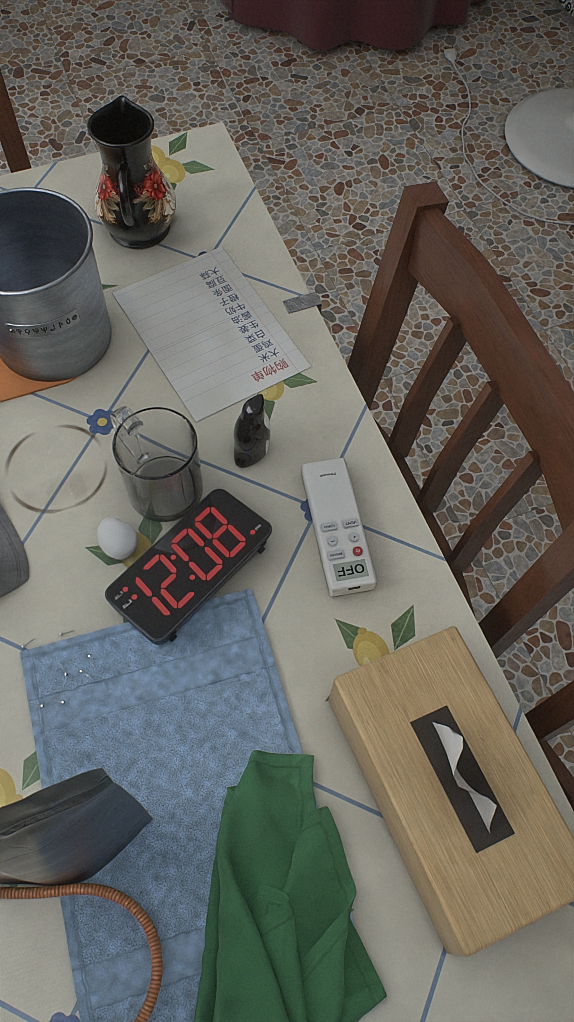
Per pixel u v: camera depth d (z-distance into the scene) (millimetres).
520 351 746
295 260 2003
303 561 828
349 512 830
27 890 678
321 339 954
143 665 772
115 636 784
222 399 912
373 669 702
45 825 537
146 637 776
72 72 2298
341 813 721
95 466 872
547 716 843
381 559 831
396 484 870
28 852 559
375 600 811
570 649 1575
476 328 812
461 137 2213
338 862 694
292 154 2169
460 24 2370
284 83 2297
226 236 1024
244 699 760
